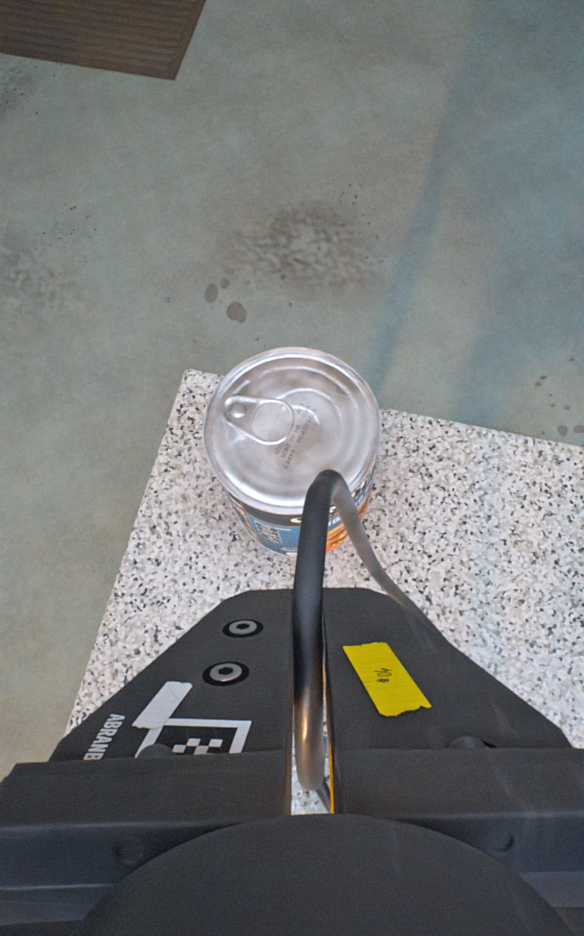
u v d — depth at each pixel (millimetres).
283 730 104
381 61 1535
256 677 120
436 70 1520
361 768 85
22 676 1122
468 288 1334
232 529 434
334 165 1444
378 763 86
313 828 62
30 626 1149
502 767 84
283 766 85
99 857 77
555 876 77
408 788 81
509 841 78
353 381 344
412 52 1540
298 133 1476
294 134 1475
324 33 1569
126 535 1195
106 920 61
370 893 55
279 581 421
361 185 1423
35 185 1455
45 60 1572
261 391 345
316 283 1351
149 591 422
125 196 1437
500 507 432
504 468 440
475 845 77
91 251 1394
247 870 58
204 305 1344
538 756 87
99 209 1428
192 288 1357
